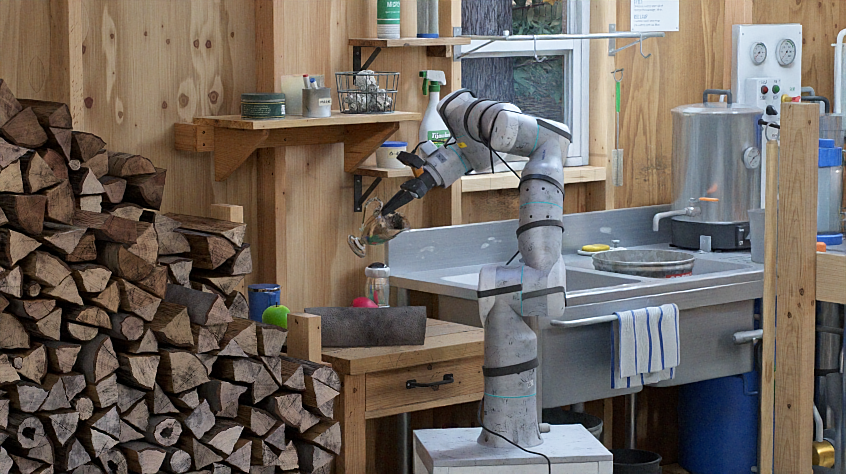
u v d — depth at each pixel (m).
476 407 6.307
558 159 5.062
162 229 5.019
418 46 6.032
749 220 6.388
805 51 7.130
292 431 4.938
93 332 4.506
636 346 5.587
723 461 6.328
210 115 5.592
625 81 6.586
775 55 6.785
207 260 5.097
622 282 5.838
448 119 5.403
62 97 5.240
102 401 4.514
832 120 6.827
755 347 5.980
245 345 4.757
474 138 5.311
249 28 5.647
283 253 5.682
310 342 5.030
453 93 5.448
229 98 5.626
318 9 5.790
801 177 3.900
